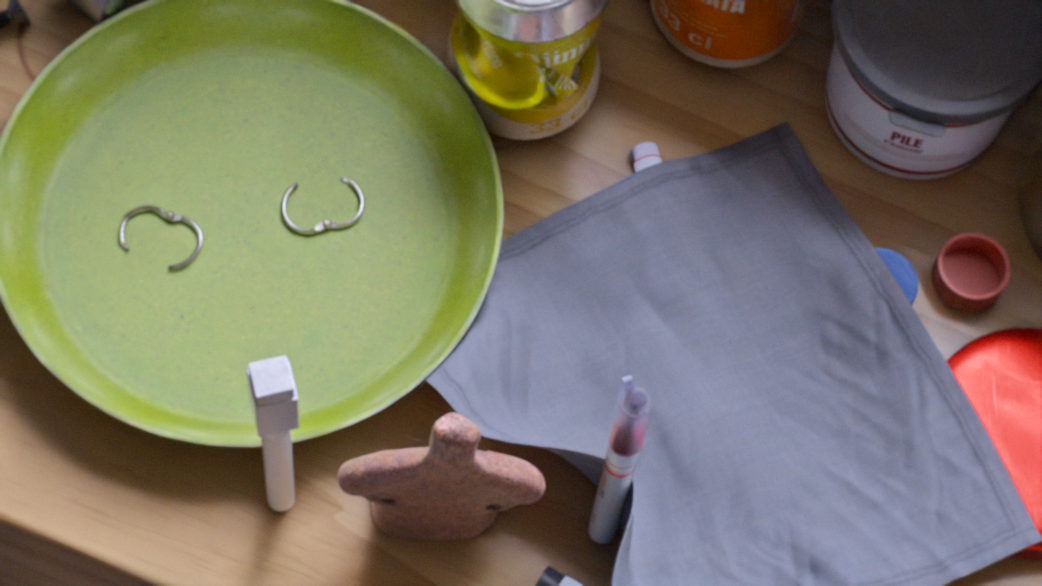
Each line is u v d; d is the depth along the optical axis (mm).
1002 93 1001
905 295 1029
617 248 1034
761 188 1060
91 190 1034
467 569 983
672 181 1047
